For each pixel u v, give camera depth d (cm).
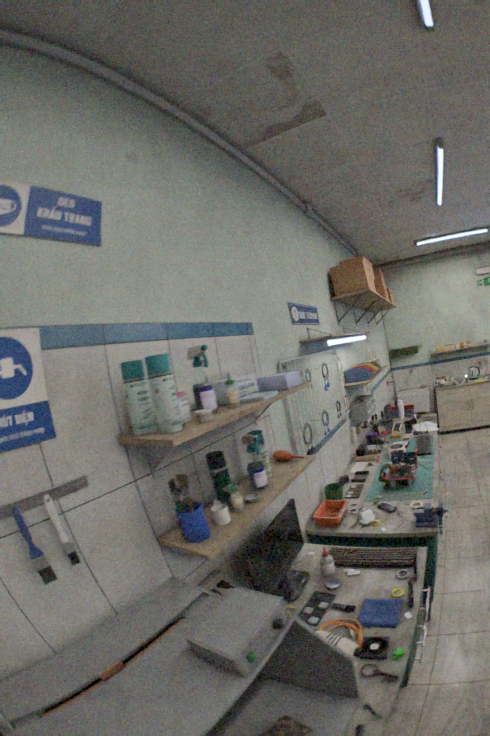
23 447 47.1
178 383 97.7
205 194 124.8
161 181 99.2
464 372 488.7
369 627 76.1
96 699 17.9
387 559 112.3
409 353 518.3
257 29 70.3
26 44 27.0
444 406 466.5
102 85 66.6
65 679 19.6
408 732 47.9
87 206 68.9
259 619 42.6
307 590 104.4
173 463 88.6
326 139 162.0
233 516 86.2
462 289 477.4
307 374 195.8
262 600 48.4
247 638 37.5
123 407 76.2
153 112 93.7
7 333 47.3
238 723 36.2
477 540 194.4
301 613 89.8
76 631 38.5
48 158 54.3
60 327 61.4
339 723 35.0
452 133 154.2
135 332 84.3
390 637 68.5
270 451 141.3
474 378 459.2
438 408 470.4
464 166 199.9
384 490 184.0
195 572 82.7
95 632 38.1
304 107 128.6
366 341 380.4
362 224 326.8
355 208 279.9
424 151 180.1
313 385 201.7
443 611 133.3
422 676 85.8
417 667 93.9
